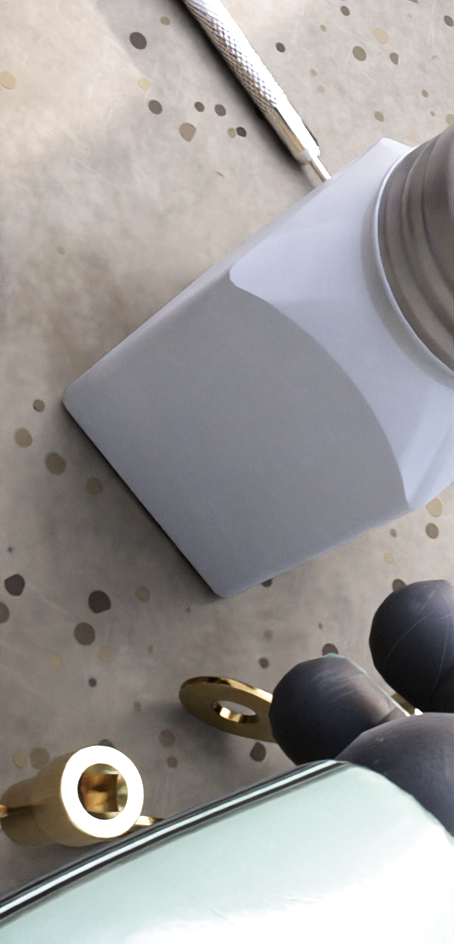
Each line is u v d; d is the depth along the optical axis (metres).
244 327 0.267
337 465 0.270
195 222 0.339
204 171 0.345
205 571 0.304
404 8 0.394
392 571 0.330
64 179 0.327
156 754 0.289
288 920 0.096
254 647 0.308
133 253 0.328
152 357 0.284
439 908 0.101
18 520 0.293
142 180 0.336
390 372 0.257
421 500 0.266
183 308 0.275
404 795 0.108
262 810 0.105
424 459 0.262
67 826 0.232
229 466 0.286
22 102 0.328
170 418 0.289
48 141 0.328
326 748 0.176
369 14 0.387
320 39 0.376
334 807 0.105
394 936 0.098
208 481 0.291
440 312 0.247
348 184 0.271
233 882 0.097
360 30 0.384
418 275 0.248
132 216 0.331
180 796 0.288
